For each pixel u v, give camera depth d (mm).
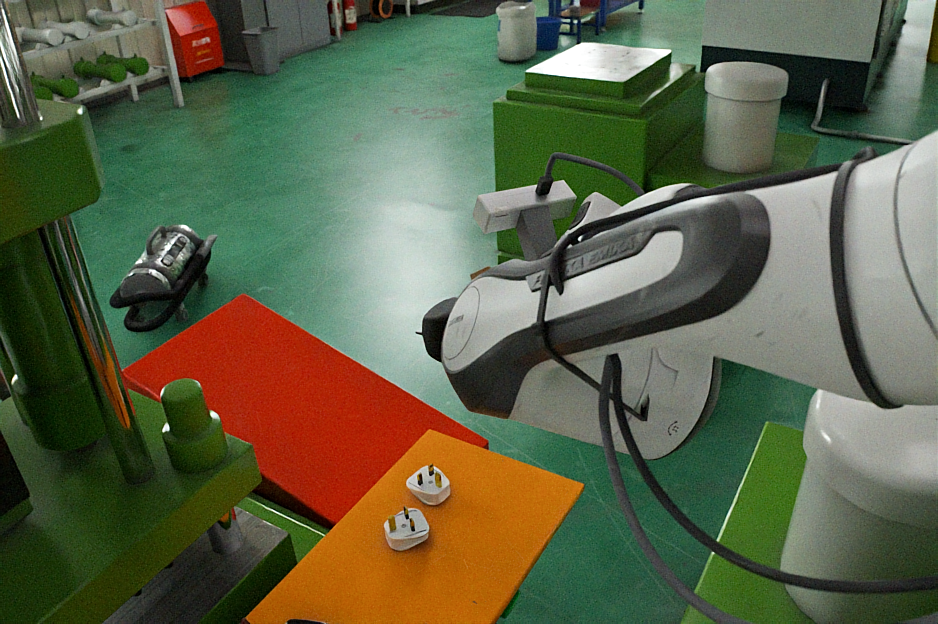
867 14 4510
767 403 2420
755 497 1398
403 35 7571
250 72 6541
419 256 3397
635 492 2118
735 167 2753
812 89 4889
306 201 3995
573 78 2837
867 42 4583
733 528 1338
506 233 3208
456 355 475
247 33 6256
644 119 2683
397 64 6510
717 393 513
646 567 1893
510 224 674
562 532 2007
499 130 2991
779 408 2396
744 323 323
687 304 332
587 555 1937
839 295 292
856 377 304
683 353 481
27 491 782
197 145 4904
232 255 3494
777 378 2529
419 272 3270
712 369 502
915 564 1020
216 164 4567
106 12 5312
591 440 501
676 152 2960
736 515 1364
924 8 8175
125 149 4930
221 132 5114
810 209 313
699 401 490
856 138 4521
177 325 2986
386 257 3403
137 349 2850
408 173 4269
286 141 4865
